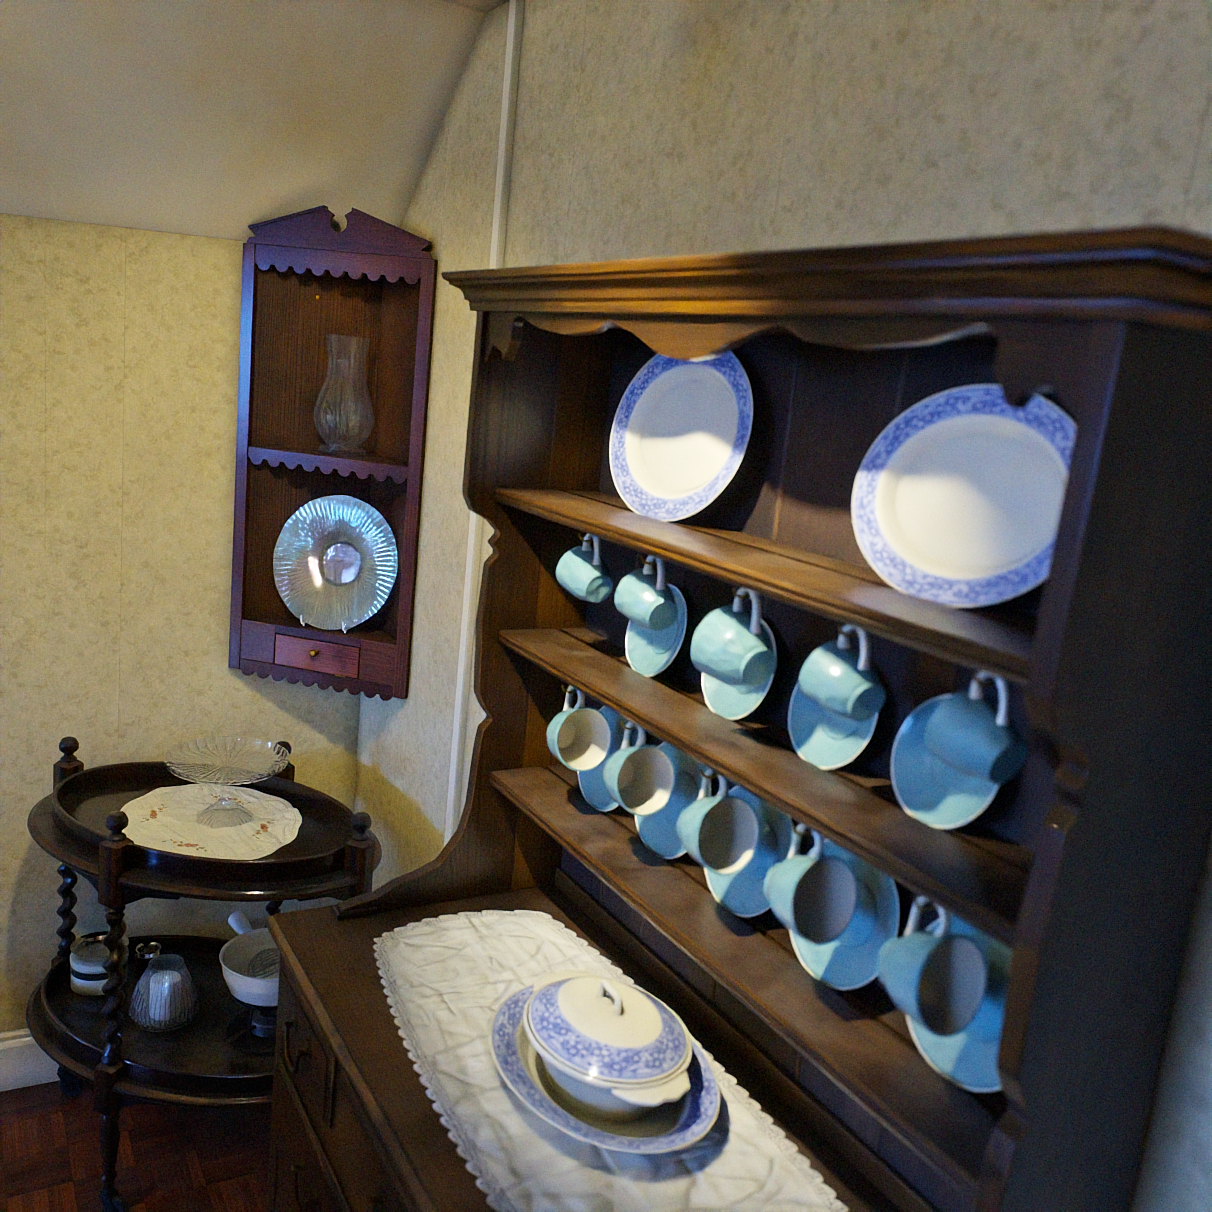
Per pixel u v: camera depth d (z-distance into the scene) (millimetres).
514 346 1447
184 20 1896
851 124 1229
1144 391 713
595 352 1591
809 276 904
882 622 924
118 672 2418
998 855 982
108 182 2136
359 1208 1302
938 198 1124
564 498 1513
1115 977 849
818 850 1084
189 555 2432
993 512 1003
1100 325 704
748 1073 1332
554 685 1682
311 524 2525
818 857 1079
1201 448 756
